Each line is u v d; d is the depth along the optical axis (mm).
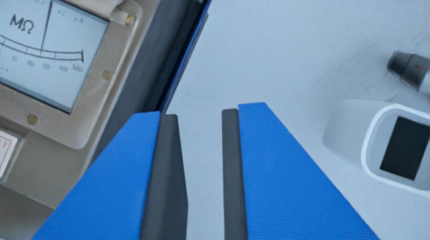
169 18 344
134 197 72
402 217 419
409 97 418
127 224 68
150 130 87
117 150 83
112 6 302
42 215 327
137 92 347
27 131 315
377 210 420
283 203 68
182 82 428
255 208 68
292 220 65
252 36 425
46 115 309
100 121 312
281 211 67
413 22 418
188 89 428
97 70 307
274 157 77
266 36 424
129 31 306
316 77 422
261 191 71
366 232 62
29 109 310
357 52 420
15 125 315
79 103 308
